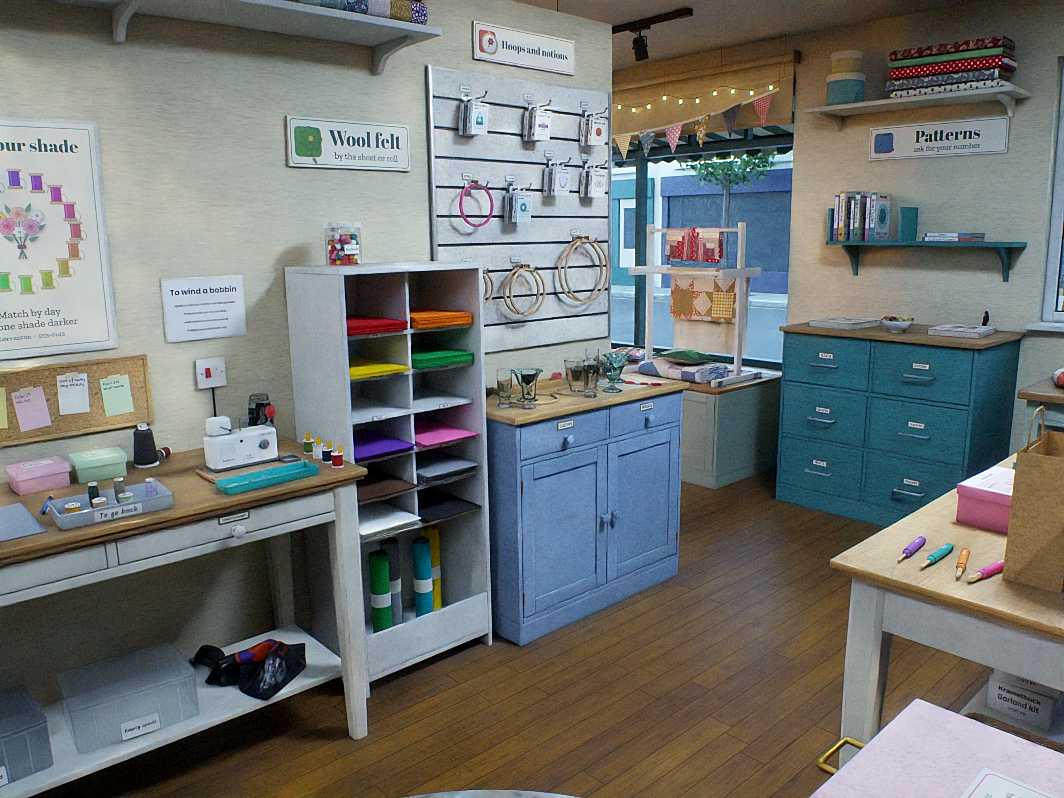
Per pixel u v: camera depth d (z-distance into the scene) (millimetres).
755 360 5162
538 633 2872
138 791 2060
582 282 3352
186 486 2012
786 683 2553
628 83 5313
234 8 2094
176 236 2260
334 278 2264
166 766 2165
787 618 2991
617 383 3221
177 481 2055
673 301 5096
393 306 2516
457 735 2313
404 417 2561
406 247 2779
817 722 2340
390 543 2734
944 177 4001
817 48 4388
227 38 2273
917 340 3636
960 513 1743
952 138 3932
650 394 3079
